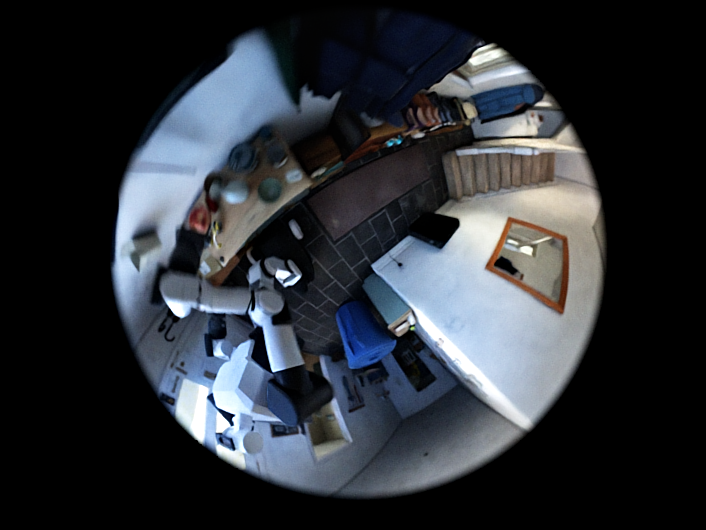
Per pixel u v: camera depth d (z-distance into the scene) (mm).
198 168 171
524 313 357
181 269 104
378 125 426
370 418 1269
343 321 1575
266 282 569
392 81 147
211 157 194
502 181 1169
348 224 1350
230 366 160
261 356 234
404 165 1303
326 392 189
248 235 460
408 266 1385
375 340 1198
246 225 440
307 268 1185
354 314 1600
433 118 527
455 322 691
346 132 546
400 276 1342
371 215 1417
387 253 1718
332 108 420
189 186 181
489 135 1170
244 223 432
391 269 1490
